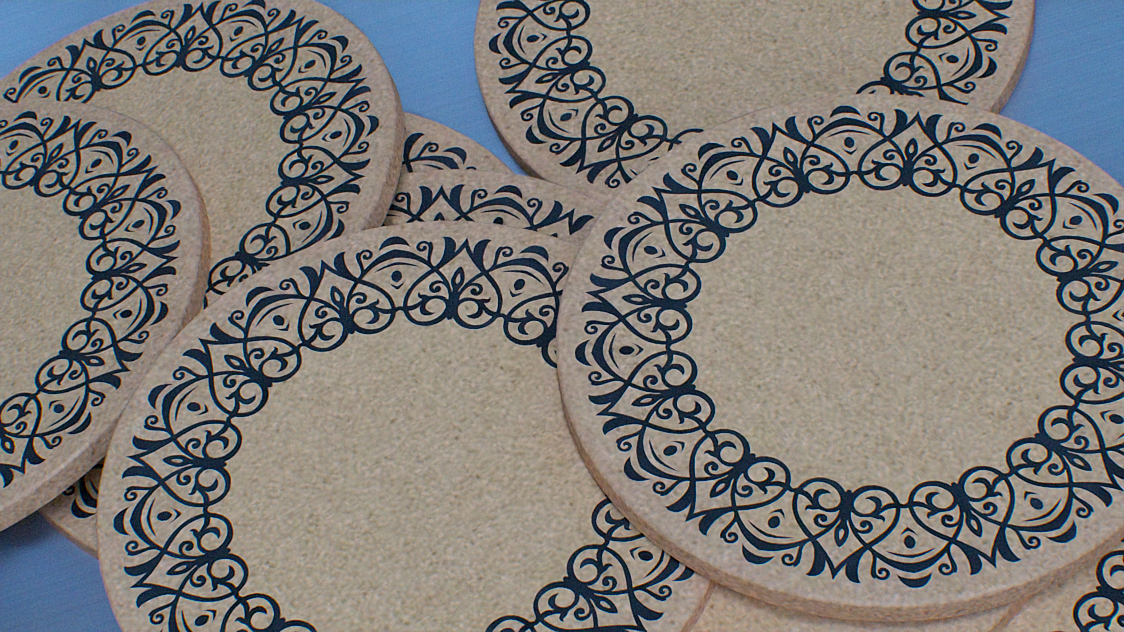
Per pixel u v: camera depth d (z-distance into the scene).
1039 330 0.501
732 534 0.480
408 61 0.587
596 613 0.481
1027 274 0.508
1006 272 0.508
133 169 0.559
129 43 0.589
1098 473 0.484
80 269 0.547
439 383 0.509
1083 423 0.490
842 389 0.495
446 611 0.484
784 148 0.526
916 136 0.526
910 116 0.529
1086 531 0.477
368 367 0.512
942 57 0.558
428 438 0.503
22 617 0.529
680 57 0.569
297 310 0.520
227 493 0.501
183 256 0.540
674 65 0.568
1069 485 0.483
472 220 0.549
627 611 0.481
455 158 0.566
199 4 0.589
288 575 0.491
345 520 0.496
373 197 0.539
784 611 0.482
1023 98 0.556
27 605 0.530
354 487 0.499
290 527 0.496
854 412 0.493
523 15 0.582
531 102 0.569
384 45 0.591
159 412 0.512
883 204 0.518
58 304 0.543
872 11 0.567
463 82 0.582
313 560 0.492
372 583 0.489
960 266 0.509
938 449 0.488
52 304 0.544
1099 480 0.483
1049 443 0.487
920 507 0.481
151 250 0.544
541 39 0.578
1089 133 0.549
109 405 0.523
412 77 0.585
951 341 0.500
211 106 0.569
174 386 0.514
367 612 0.486
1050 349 0.498
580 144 0.561
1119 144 0.546
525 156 0.562
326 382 0.511
